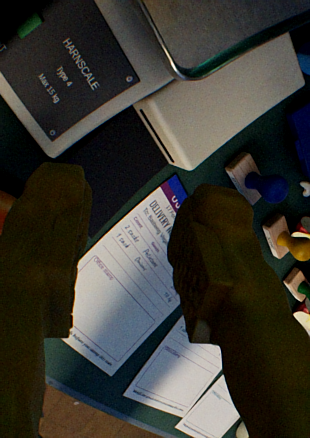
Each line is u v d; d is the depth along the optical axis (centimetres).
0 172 20.4
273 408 5.7
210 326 7.8
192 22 18.2
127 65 18.4
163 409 51.7
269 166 44.4
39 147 22.3
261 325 6.8
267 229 48.1
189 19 17.8
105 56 17.1
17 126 19.5
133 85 19.9
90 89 18.5
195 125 26.1
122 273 35.9
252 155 41.4
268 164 44.1
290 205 51.4
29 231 5.9
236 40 21.5
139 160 27.4
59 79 16.7
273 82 28.9
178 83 22.7
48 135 19.6
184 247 8.9
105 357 39.1
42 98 17.1
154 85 20.6
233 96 27.0
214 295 7.2
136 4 14.0
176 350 48.2
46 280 5.3
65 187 6.4
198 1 17.2
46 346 32.0
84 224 7.8
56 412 115.1
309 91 41.8
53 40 14.0
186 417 57.1
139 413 48.3
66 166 6.6
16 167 21.5
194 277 7.6
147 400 48.1
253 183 39.8
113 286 35.8
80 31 14.6
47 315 5.7
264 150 42.3
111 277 35.0
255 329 6.7
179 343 48.0
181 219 9.0
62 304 5.8
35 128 18.7
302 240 47.4
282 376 6.1
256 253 9.0
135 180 28.2
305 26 34.7
